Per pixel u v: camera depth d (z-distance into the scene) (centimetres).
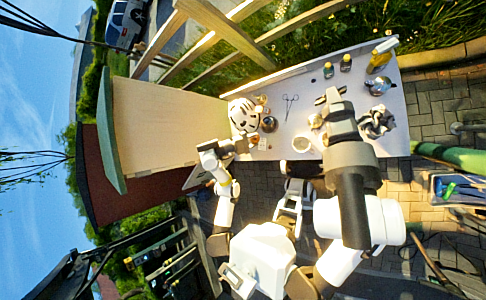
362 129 57.5
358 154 19.5
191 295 296.5
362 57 55.6
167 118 71.9
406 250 100.3
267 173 186.0
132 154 56.6
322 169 126.6
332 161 21.9
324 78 66.0
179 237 316.4
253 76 170.5
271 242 50.5
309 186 97.8
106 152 62.0
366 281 120.1
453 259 79.0
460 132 75.9
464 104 73.3
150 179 151.5
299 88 73.8
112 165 50.5
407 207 102.0
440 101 83.4
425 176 93.7
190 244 339.6
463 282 77.3
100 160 112.6
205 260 303.8
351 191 16.3
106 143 55.5
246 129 87.1
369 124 55.4
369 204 16.8
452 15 65.6
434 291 85.1
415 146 73.4
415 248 95.7
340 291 136.1
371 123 54.9
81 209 766.3
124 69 641.7
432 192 46.5
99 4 818.9
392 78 49.9
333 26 109.0
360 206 15.2
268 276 42.6
